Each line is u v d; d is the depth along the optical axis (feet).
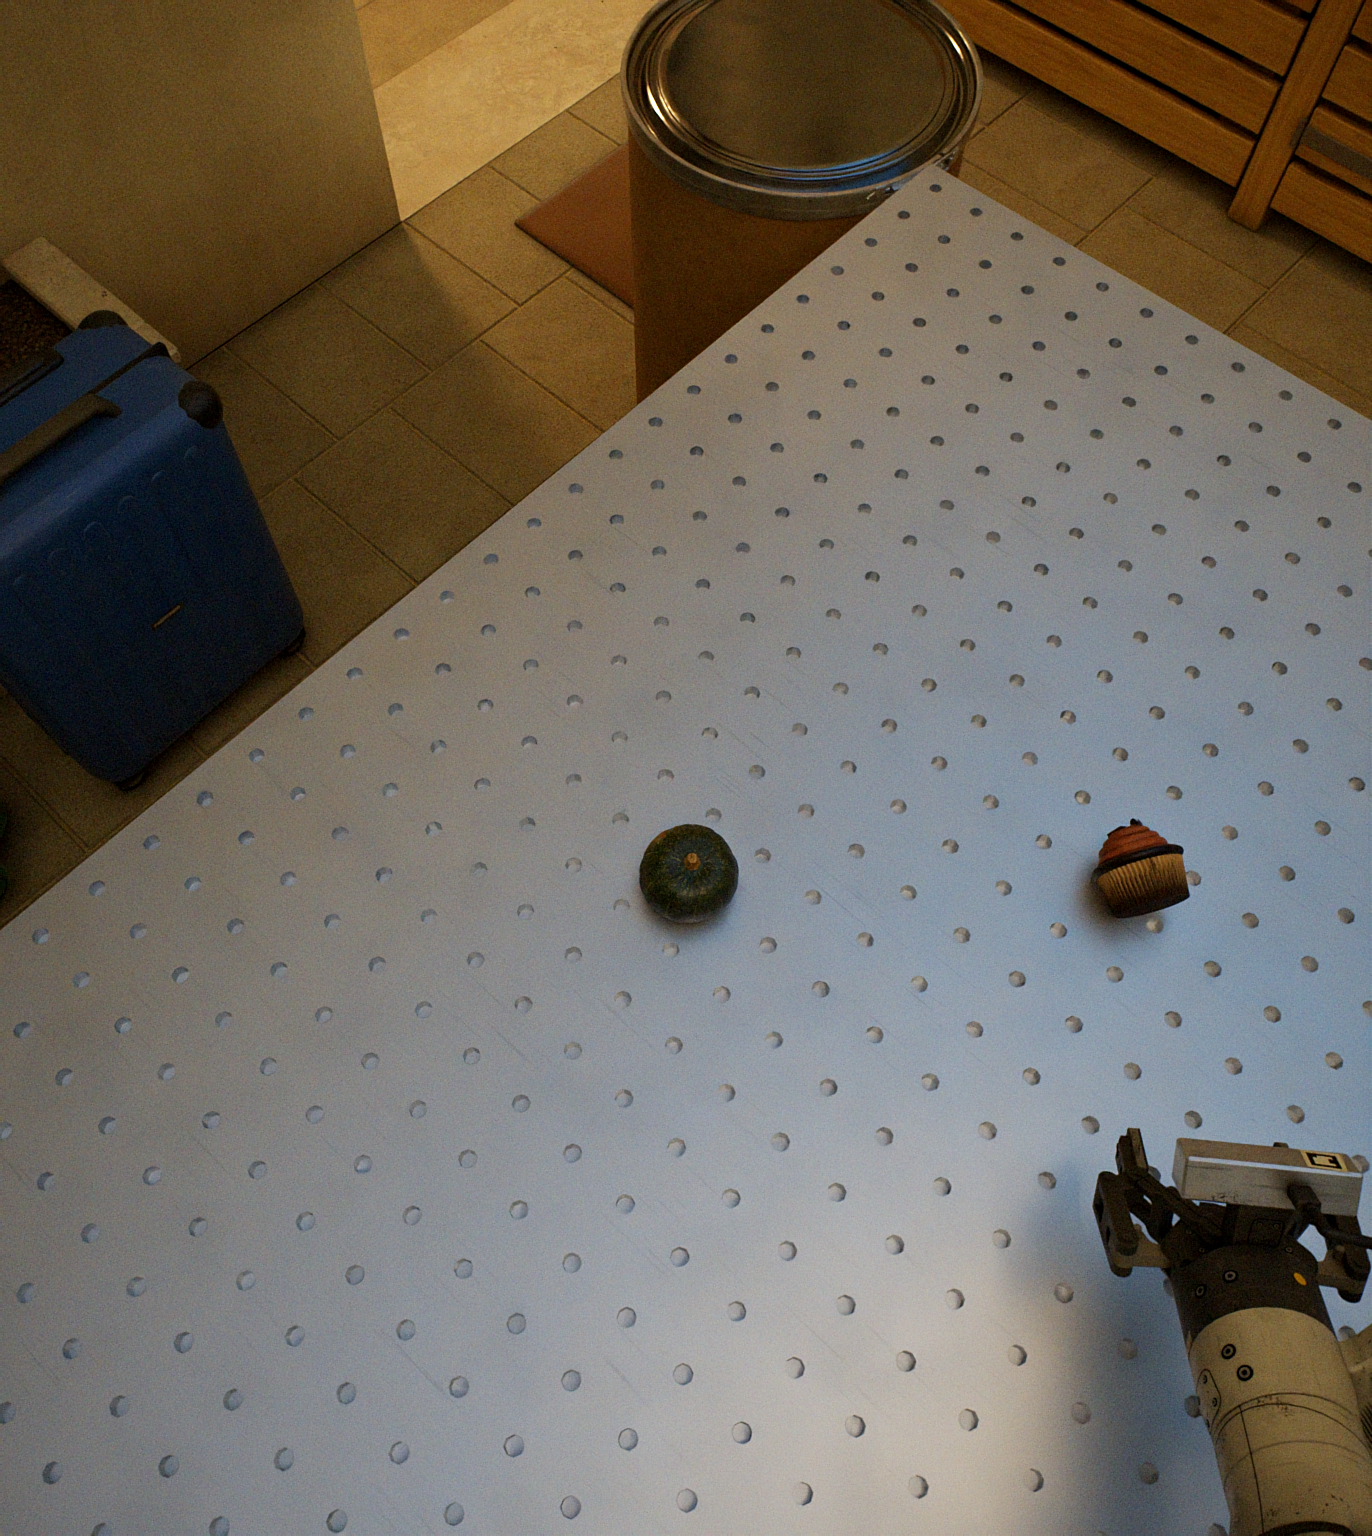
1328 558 3.852
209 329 7.413
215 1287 2.985
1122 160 8.202
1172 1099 3.163
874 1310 2.959
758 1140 3.124
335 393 7.383
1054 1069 3.196
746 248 5.261
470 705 3.646
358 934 3.354
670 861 3.265
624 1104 3.202
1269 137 7.460
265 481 7.113
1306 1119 3.141
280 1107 3.163
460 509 7.027
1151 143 8.253
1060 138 8.276
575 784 3.582
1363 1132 3.128
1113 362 4.185
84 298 6.087
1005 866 3.429
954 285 4.334
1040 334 4.238
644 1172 3.093
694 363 4.190
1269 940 3.338
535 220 7.927
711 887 3.245
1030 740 3.592
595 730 3.610
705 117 5.184
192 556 5.509
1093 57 7.884
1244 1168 2.398
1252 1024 3.243
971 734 3.600
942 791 3.525
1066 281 4.340
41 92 5.902
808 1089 3.177
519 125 8.345
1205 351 4.204
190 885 3.449
